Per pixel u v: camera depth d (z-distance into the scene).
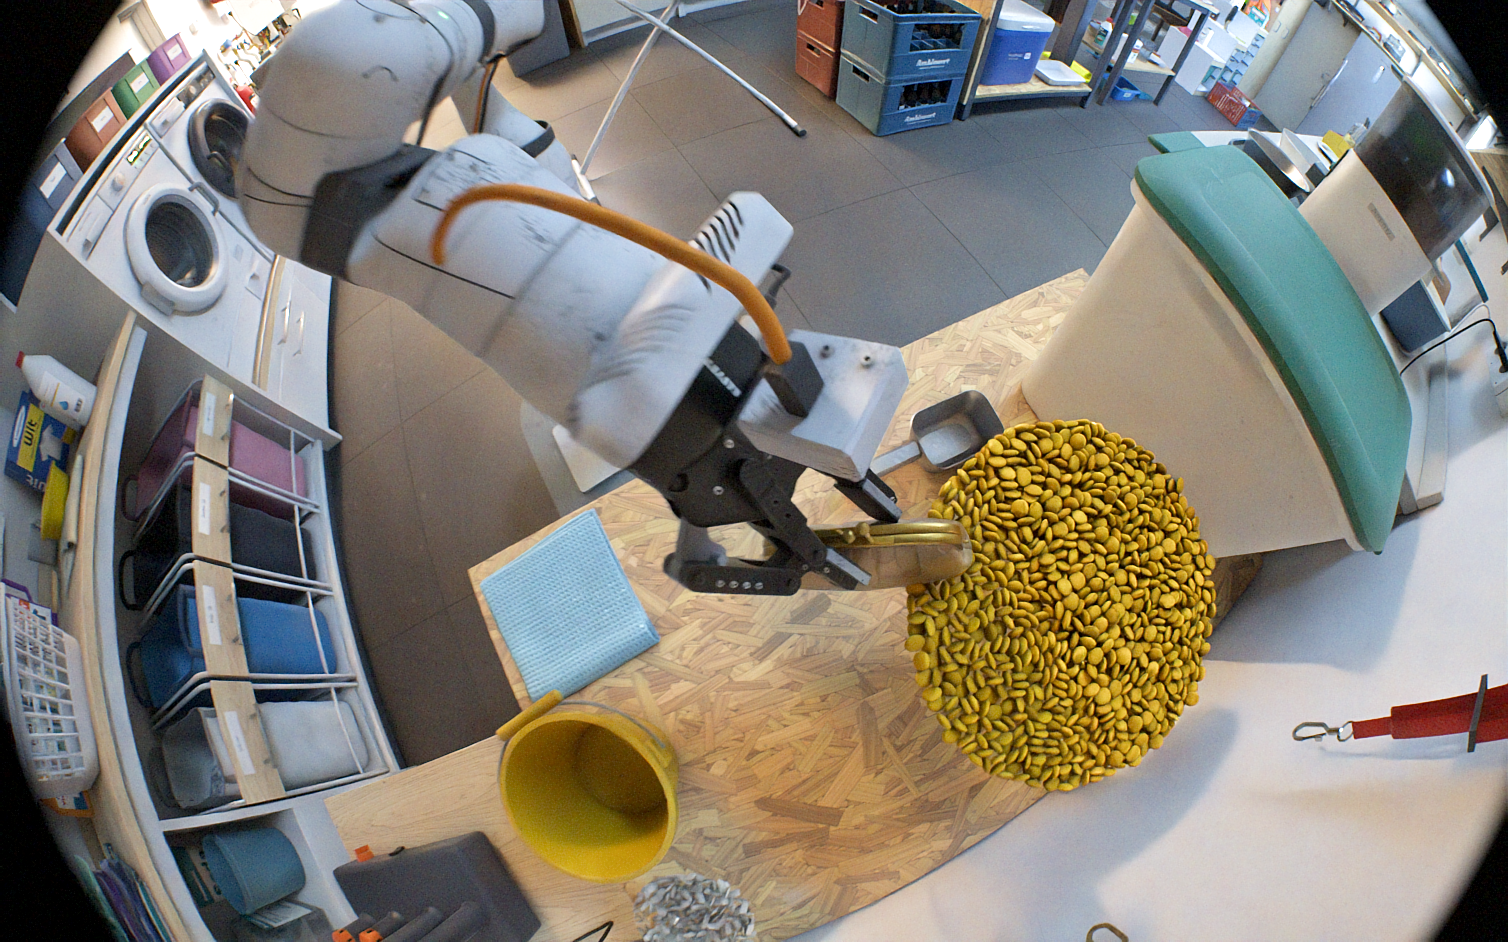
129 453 0.528
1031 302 0.660
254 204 0.086
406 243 0.112
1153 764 0.375
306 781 0.614
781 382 0.113
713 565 0.198
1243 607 0.495
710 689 0.513
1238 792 0.239
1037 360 0.555
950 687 0.275
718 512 0.199
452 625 1.060
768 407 0.133
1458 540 0.134
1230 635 0.468
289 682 0.754
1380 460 0.184
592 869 0.341
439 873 0.440
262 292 0.929
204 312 0.647
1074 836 0.358
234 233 0.770
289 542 0.901
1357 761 0.137
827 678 0.515
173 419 0.614
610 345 0.128
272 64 0.055
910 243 1.382
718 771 0.485
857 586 0.297
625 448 0.115
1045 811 0.435
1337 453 0.194
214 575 0.561
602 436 0.112
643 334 0.113
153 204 0.354
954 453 0.588
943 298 1.319
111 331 0.317
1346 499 0.192
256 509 0.891
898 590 0.543
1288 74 1.631
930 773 0.479
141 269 0.362
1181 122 1.832
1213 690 0.403
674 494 0.190
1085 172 1.546
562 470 0.862
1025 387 0.595
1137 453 0.317
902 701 0.506
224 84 0.518
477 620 1.065
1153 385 0.380
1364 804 0.101
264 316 0.934
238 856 0.304
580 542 0.553
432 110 0.129
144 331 0.415
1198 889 0.182
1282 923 0.089
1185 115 1.880
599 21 1.780
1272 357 0.227
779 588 0.218
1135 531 0.296
